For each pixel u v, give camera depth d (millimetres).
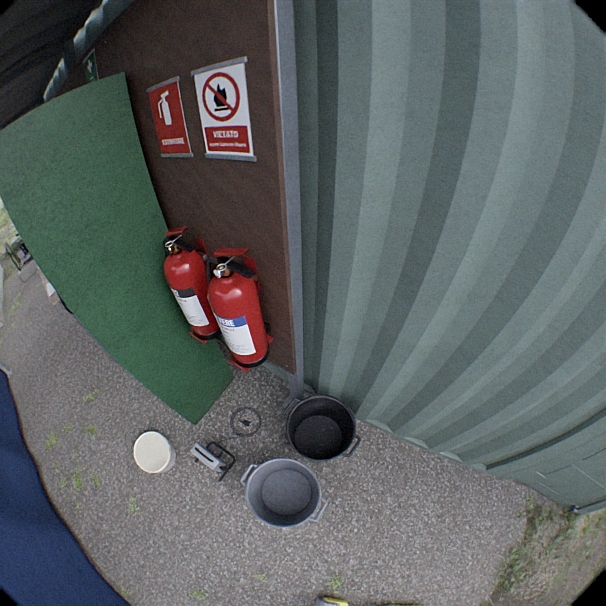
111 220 628
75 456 1218
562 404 529
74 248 547
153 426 1476
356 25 278
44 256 464
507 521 811
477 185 388
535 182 318
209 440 1437
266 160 477
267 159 474
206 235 790
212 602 670
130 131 540
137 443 1287
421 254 593
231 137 472
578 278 335
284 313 840
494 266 500
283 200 541
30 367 1699
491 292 545
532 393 583
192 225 797
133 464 1272
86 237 572
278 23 262
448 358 788
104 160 518
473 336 656
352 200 589
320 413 1515
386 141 458
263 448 1409
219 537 1008
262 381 1723
